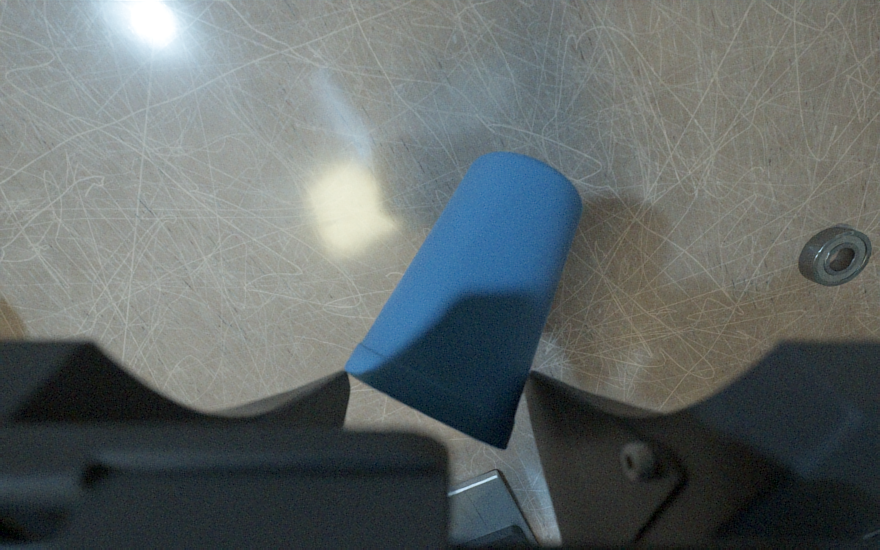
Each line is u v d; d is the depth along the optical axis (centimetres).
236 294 32.6
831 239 32.1
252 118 27.8
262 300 32.9
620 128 29.4
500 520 42.5
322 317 33.7
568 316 35.0
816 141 30.5
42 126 27.3
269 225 30.6
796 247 33.7
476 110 28.4
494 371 13.2
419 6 25.9
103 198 29.3
